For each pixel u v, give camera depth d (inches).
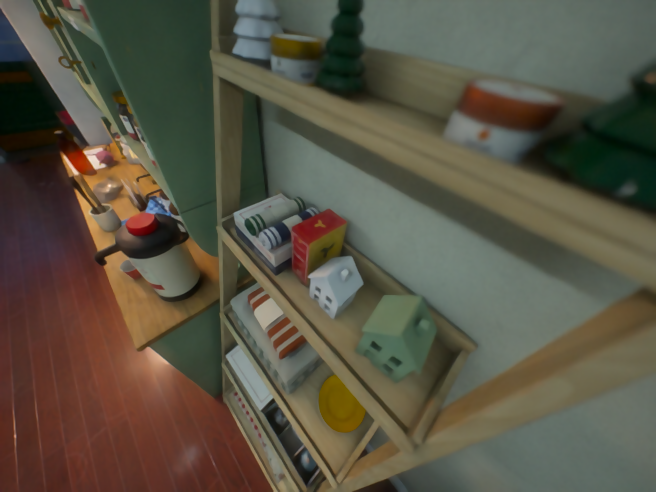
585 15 6.82
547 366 7.26
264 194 26.68
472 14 8.51
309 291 17.67
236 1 13.02
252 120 20.61
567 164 5.58
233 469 42.94
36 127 109.62
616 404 10.77
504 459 18.16
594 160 5.14
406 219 14.75
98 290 65.13
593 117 5.37
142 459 42.84
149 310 28.57
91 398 48.38
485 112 6.11
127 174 48.12
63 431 44.54
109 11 11.94
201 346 34.93
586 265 9.33
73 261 70.99
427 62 9.15
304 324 15.27
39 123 109.77
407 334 10.97
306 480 29.22
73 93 48.83
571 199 5.09
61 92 47.66
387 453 14.48
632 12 6.28
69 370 51.45
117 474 41.28
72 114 50.40
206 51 15.60
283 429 32.49
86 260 71.63
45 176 98.98
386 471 14.18
